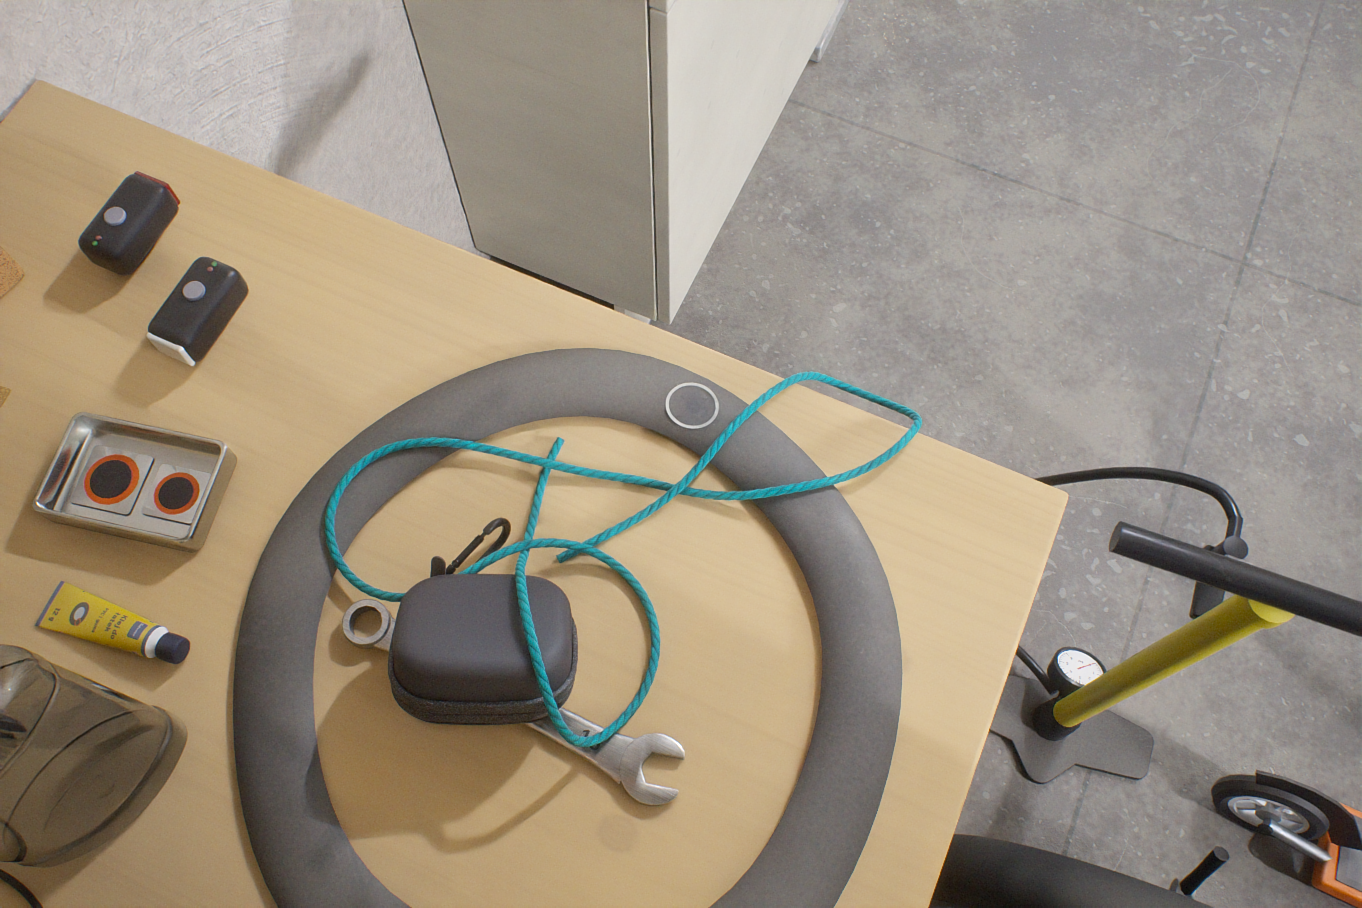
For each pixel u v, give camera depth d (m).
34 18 0.725
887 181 1.746
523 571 0.562
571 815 0.559
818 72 1.829
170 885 0.547
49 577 0.607
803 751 0.571
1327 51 1.846
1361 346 1.633
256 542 0.615
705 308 1.658
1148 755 1.398
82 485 0.623
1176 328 1.645
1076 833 1.372
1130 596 1.488
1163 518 1.531
